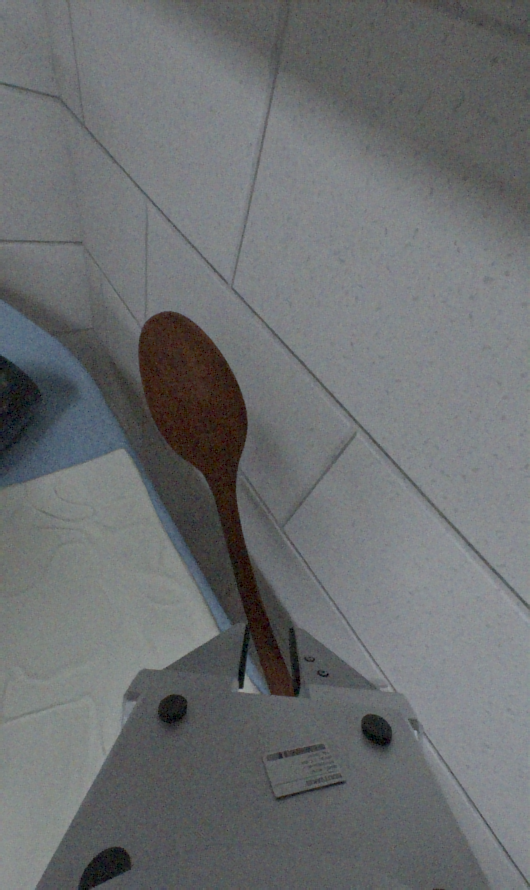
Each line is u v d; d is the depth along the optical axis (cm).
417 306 21.1
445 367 20.9
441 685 30.2
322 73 21.2
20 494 30.8
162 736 6.6
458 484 22.7
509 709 25.5
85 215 62.5
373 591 33.2
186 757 6.2
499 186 16.4
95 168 52.2
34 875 19.4
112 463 35.1
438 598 27.2
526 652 23.0
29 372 39.1
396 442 25.5
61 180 60.8
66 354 42.2
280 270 29.1
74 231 67.4
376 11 18.2
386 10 17.9
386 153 19.7
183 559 31.4
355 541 32.9
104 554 29.7
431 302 20.3
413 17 17.1
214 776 5.9
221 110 28.6
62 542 29.3
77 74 46.6
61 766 21.8
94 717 23.5
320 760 6.3
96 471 34.0
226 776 5.9
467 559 24.0
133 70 36.4
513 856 30.3
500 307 17.8
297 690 10.8
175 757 6.2
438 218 18.7
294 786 5.8
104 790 5.6
